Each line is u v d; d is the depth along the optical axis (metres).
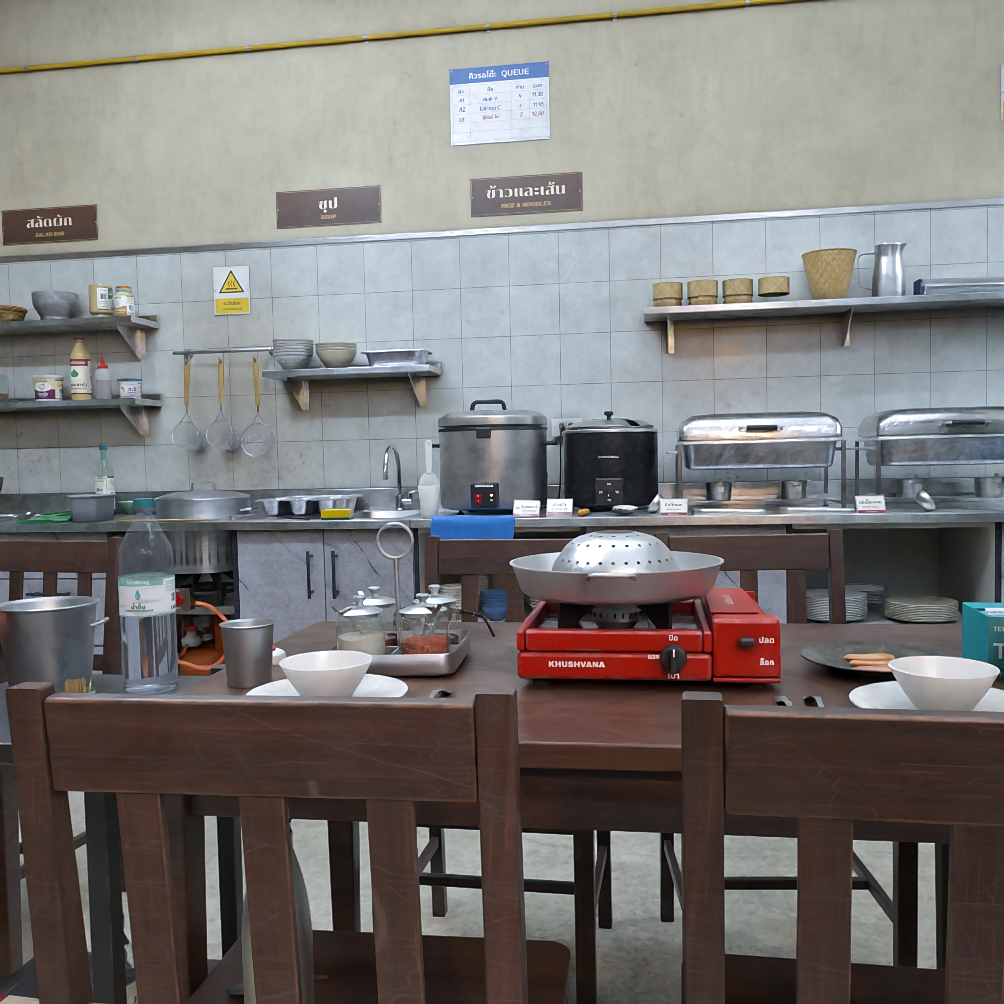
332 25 3.921
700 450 3.338
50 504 4.214
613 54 3.759
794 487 3.398
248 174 4.012
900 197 3.631
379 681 1.269
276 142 3.985
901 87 3.607
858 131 3.639
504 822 0.736
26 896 2.380
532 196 3.835
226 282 4.042
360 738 0.745
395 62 3.891
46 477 4.224
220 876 1.705
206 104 4.021
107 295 3.996
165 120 4.053
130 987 1.423
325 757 0.751
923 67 3.592
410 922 0.769
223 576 4.113
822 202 3.674
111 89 4.081
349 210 3.952
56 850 0.794
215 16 3.993
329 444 4.019
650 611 1.336
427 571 2.197
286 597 3.445
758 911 2.219
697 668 1.240
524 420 3.411
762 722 0.689
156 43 4.039
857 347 3.678
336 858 1.791
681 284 3.634
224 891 1.706
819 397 3.710
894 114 3.617
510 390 3.891
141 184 4.086
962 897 0.687
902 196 3.629
